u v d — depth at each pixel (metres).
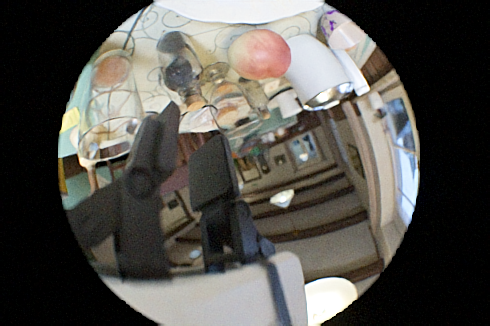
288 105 0.455
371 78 0.426
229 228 0.070
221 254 0.059
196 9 0.068
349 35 0.119
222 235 0.073
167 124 0.050
